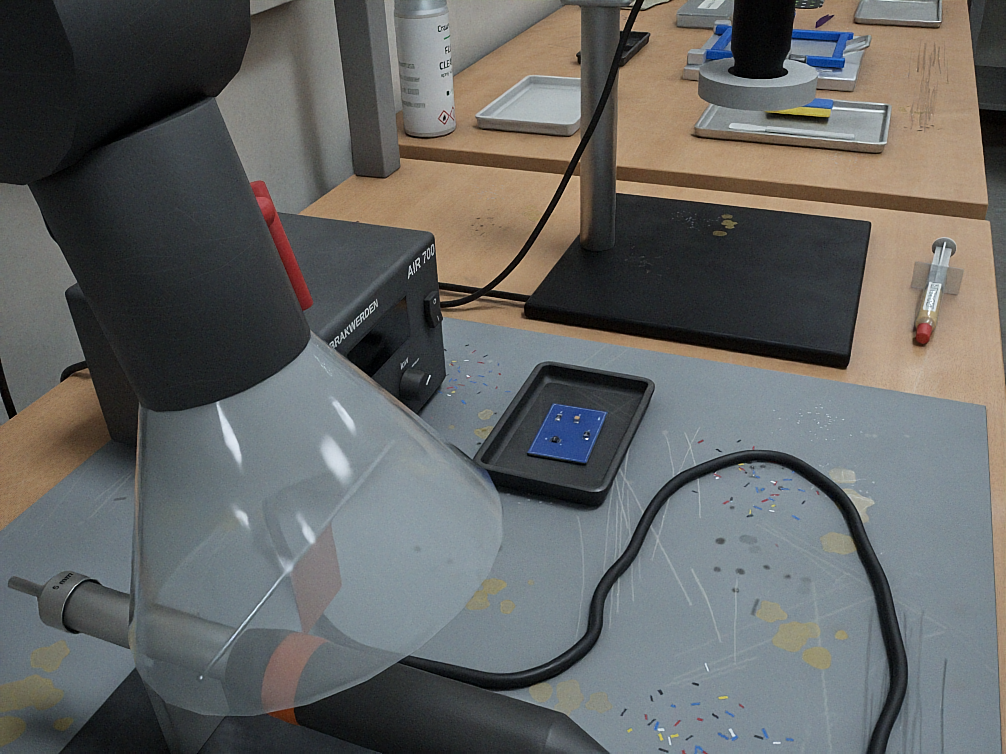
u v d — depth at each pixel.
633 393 0.677
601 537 0.557
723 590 0.517
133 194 0.224
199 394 0.246
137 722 0.448
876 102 1.251
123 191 0.223
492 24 1.567
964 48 1.475
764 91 0.704
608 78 0.708
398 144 1.093
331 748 0.433
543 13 1.780
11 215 0.746
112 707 0.456
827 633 0.488
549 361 0.696
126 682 0.469
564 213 0.972
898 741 0.432
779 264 0.824
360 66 1.014
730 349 0.732
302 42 1.075
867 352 0.722
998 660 0.471
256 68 1.006
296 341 0.260
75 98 0.198
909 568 0.525
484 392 0.693
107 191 0.222
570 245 0.875
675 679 0.468
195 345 0.241
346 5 0.983
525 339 0.756
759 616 0.500
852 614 0.499
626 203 0.952
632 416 0.655
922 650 0.476
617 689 0.464
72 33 0.192
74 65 0.194
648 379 0.670
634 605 0.511
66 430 0.676
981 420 0.639
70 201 0.224
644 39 1.527
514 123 1.191
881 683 0.460
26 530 0.582
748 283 0.796
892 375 0.694
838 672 0.467
